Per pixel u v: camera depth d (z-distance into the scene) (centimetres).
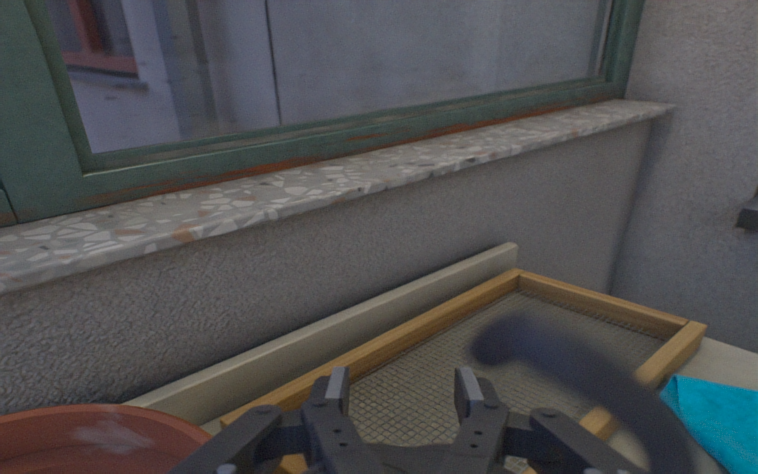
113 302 38.0
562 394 45.2
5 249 32.7
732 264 82.7
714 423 41.9
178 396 41.0
